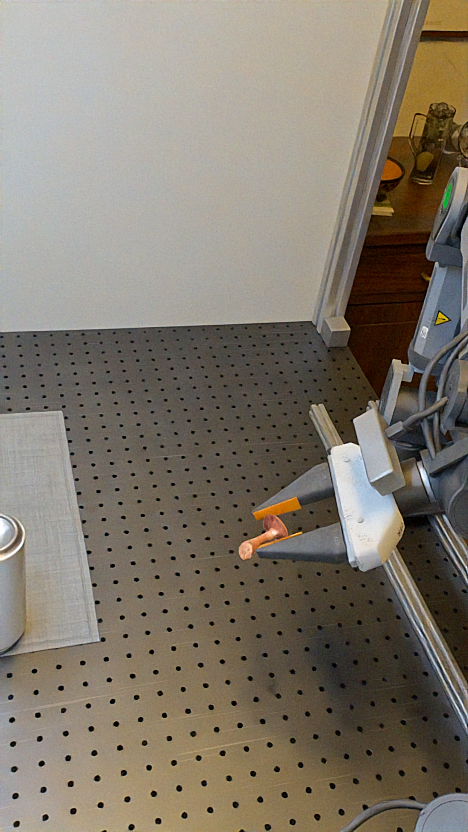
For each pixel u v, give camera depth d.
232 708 0.944
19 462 1.178
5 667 0.947
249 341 1.466
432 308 1.051
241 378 1.385
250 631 1.020
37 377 1.320
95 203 1.288
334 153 1.333
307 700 0.963
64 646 0.973
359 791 0.896
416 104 2.259
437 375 1.072
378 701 0.975
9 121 1.183
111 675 0.955
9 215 1.268
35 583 1.032
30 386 1.302
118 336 1.428
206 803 0.866
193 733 0.921
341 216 1.392
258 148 1.296
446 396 0.803
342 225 1.386
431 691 0.994
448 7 2.106
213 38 1.179
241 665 0.984
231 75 1.216
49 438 1.221
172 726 0.920
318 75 1.248
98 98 1.191
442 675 1.002
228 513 1.157
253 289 1.461
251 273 1.438
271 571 1.092
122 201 1.296
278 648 1.008
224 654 0.992
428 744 0.945
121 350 1.400
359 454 0.872
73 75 1.165
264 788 0.884
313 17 1.196
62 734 0.899
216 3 1.153
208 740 0.913
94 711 0.921
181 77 1.201
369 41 1.237
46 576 1.041
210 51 1.189
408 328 2.087
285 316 1.516
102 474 1.182
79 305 1.396
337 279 1.441
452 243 1.006
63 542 1.083
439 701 0.986
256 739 0.921
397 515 0.807
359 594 1.083
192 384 1.357
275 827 0.858
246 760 0.903
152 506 1.149
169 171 1.284
